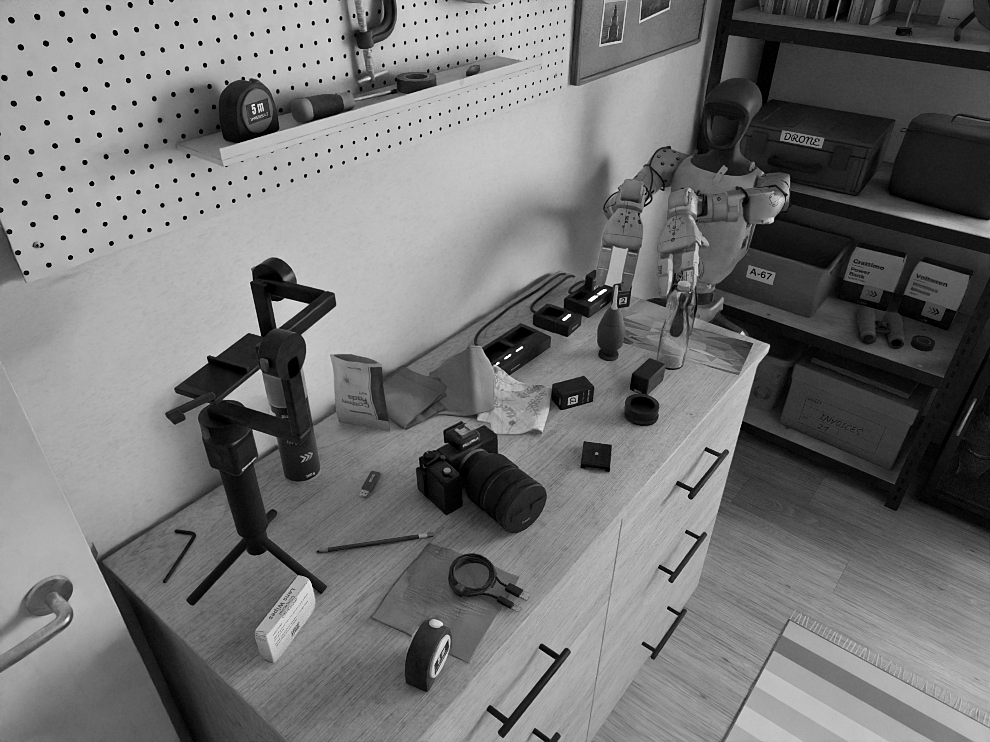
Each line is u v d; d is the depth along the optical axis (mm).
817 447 2471
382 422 1300
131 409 1029
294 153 1058
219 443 874
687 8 1863
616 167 1908
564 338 1568
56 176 816
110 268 929
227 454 886
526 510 1094
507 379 1414
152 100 869
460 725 971
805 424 2508
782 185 1577
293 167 1066
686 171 1757
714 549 2229
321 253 1204
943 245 2346
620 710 1804
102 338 956
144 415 1050
